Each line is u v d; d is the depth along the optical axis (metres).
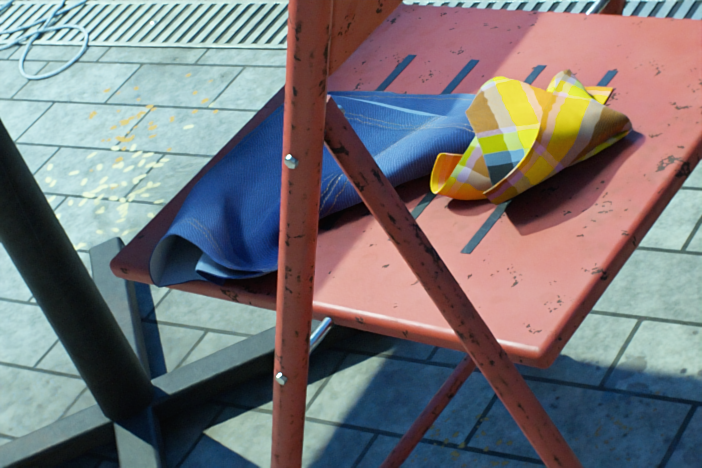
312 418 1.731
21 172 1.617
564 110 1.115
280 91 1.336
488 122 1.149
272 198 1.204
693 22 1.208
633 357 1.634
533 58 1.244
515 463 1.577
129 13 2.660
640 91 1.163
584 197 1.090
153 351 1.922
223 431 1.765
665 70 1.172
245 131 1.305
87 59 2.590
